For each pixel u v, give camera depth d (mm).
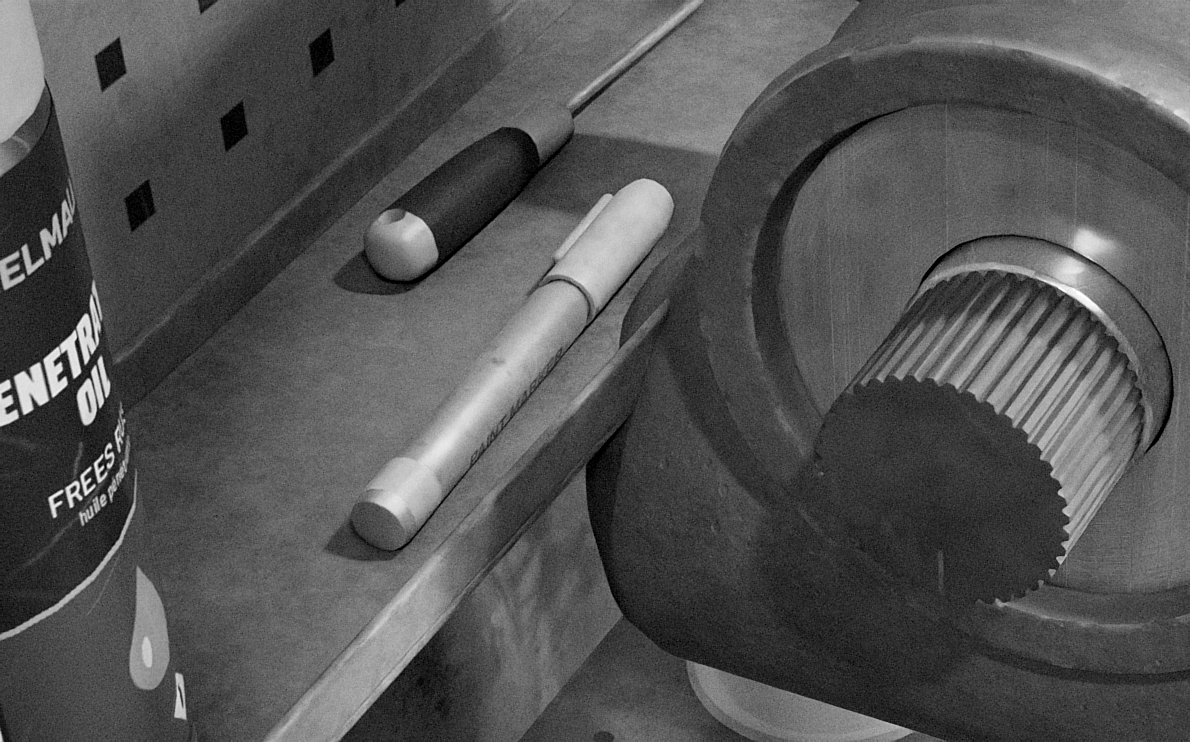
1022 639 719
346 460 735
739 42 880
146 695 627
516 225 810
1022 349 634
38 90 549
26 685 601
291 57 776
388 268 783
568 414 725
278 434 743
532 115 825
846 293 687
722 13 892
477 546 700
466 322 777
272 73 770
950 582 655
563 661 1100
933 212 663
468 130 844
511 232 808
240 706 671
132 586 612
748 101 857
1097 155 637
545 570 1067
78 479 586
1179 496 684
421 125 836
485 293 787
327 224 806
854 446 643
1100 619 707
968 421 626
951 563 652
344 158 806
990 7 638
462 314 780
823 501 719
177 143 742
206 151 753
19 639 594
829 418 641
